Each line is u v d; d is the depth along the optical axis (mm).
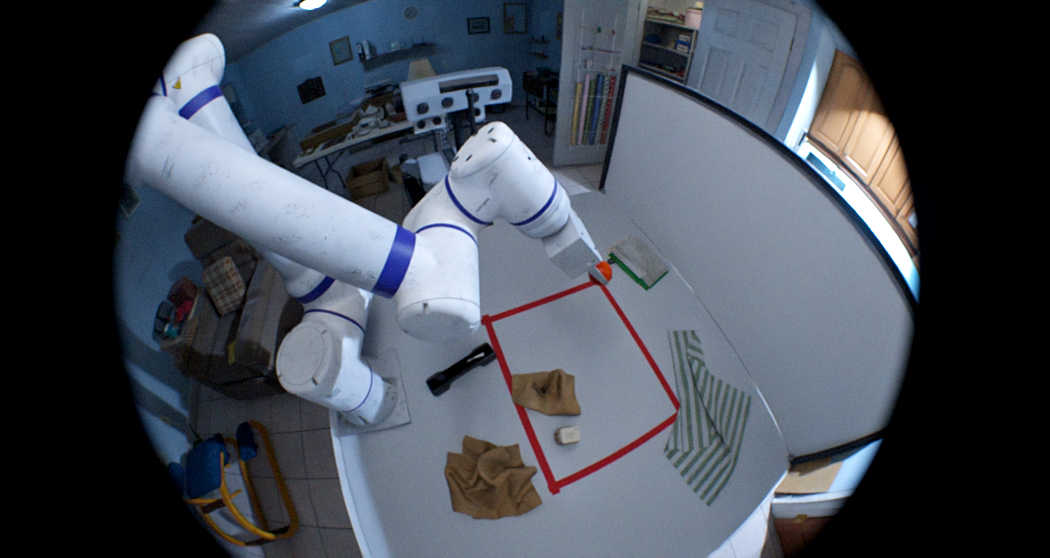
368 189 2429
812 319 367
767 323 518
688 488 423
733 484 393
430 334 297
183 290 807
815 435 307
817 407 324
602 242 957
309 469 919
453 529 402
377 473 475
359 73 2841
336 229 213
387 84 2883
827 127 720
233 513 331
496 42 3225
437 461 512
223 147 130
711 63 1154
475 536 393
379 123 1943
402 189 2520
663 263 872
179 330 720
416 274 268
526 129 3423
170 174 85
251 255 1065
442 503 444
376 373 556
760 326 544
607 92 2108
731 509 345
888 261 138
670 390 604
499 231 997
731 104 1189
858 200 738
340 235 215
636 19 1499
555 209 368
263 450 906
